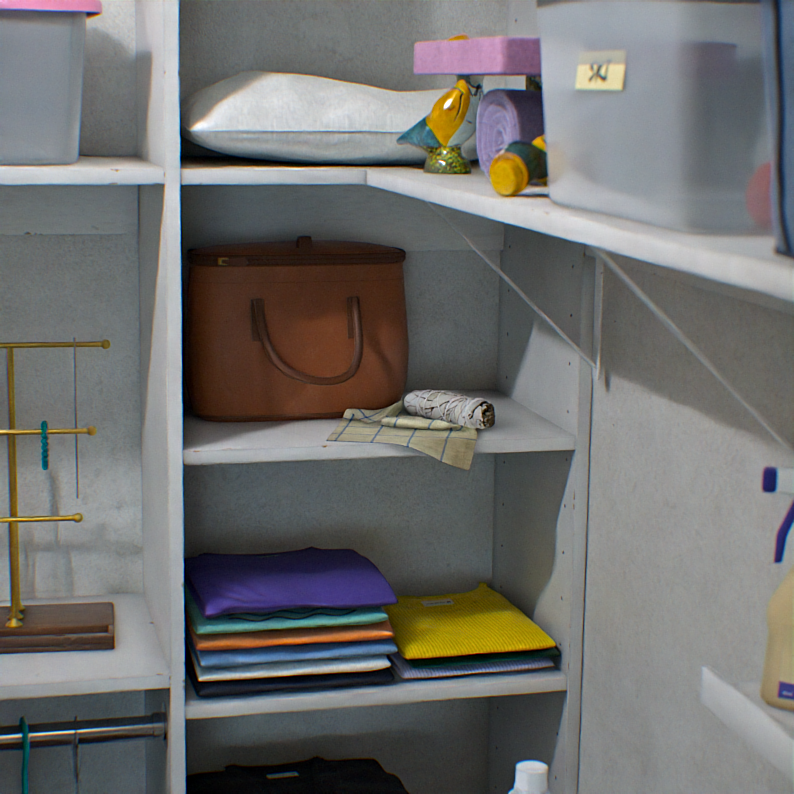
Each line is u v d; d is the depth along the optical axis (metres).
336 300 2.254
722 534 1.817
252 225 2.380
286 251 2.234
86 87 2.309
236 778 2.422
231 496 2.463
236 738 2.533
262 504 2.477
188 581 2.275
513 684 2.241
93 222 2.326
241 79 2.121
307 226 2.399
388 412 2.269
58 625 2.238
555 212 1.410
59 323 2.358
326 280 2.248
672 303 1.930
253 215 2.378
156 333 2.158
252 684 2.166
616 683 2.139
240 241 2.380
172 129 1.998
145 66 2.191
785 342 1.662
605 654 2.174
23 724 2.137
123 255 2.363
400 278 2.295
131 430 2.410
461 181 1.840
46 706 2.453
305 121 2.056
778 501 1.687
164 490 2.121
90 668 2.135
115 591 2.447
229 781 2.363
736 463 1.778
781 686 1.481
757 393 1.725
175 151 2.003
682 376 1.908
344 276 2.256
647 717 2.041
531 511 2.387
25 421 2.371
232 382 2.231
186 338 2.256
